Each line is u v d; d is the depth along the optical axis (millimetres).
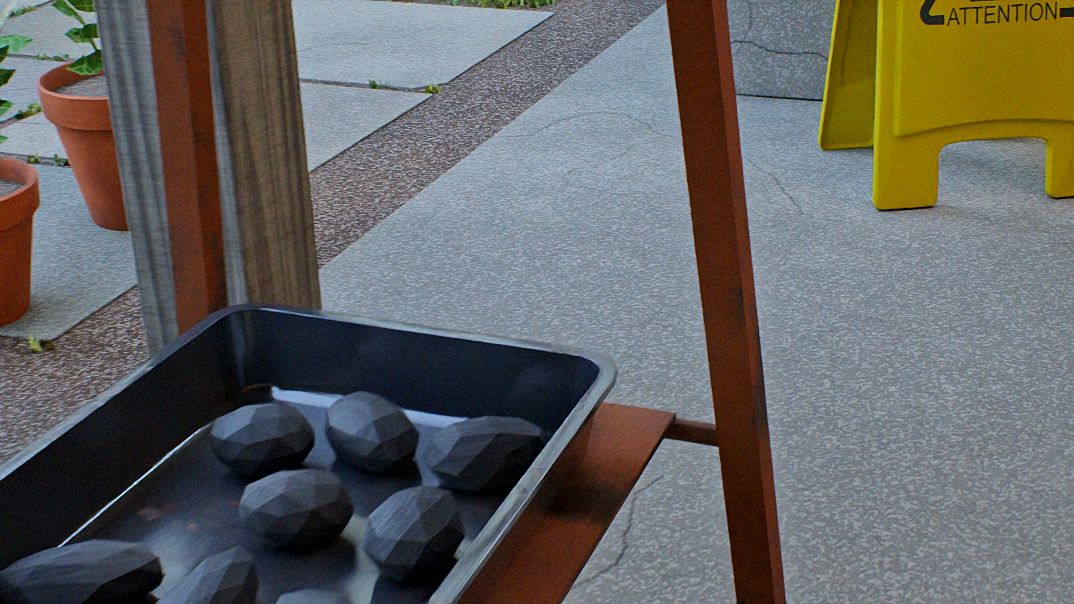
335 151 1929
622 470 736
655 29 2475
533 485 630
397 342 780
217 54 983
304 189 1107
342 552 672
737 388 753
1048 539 1074
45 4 2794
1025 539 1075
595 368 735
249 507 663
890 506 1120
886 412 1254
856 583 1032
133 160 1044
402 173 1851
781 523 1104
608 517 697
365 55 2368
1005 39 1636
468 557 583
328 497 666
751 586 810
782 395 1287
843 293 1479
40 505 671
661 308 1459
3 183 1501
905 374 1316
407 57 2348
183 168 821
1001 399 1268
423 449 755
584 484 725
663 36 2431
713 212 711
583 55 2338
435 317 1457
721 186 703
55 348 1419
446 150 1928
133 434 730
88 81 1733
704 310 739
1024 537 1077
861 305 1451
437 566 644
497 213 1713
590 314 1452
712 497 1140
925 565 1049
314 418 789
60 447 683
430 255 1603
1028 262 1535
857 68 1840
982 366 1325
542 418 760
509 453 706
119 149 1045
